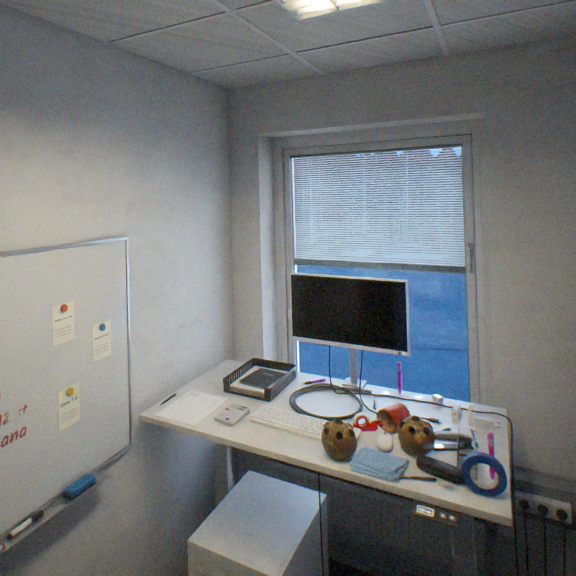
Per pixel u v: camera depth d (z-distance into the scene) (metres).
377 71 2.517
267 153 2.995
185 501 2.466
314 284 2.238
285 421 1.950
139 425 2.171
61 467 1.765
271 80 2.778
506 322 2.217
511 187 2.206
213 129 2.819
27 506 1.635
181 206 2.510
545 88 2.138
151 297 2.272
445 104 2.349
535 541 2.161
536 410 2.158
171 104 2.458
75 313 1.845
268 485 2.358
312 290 2.244
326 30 1.951
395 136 2.678
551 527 2.130
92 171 1.963
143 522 2.176
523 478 2.100
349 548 2.599
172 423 2.001
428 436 1.681
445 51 2.276
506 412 2.024
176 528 2.392
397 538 2.381
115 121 2.091
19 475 1.612
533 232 2.162
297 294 2.282
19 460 1.614
